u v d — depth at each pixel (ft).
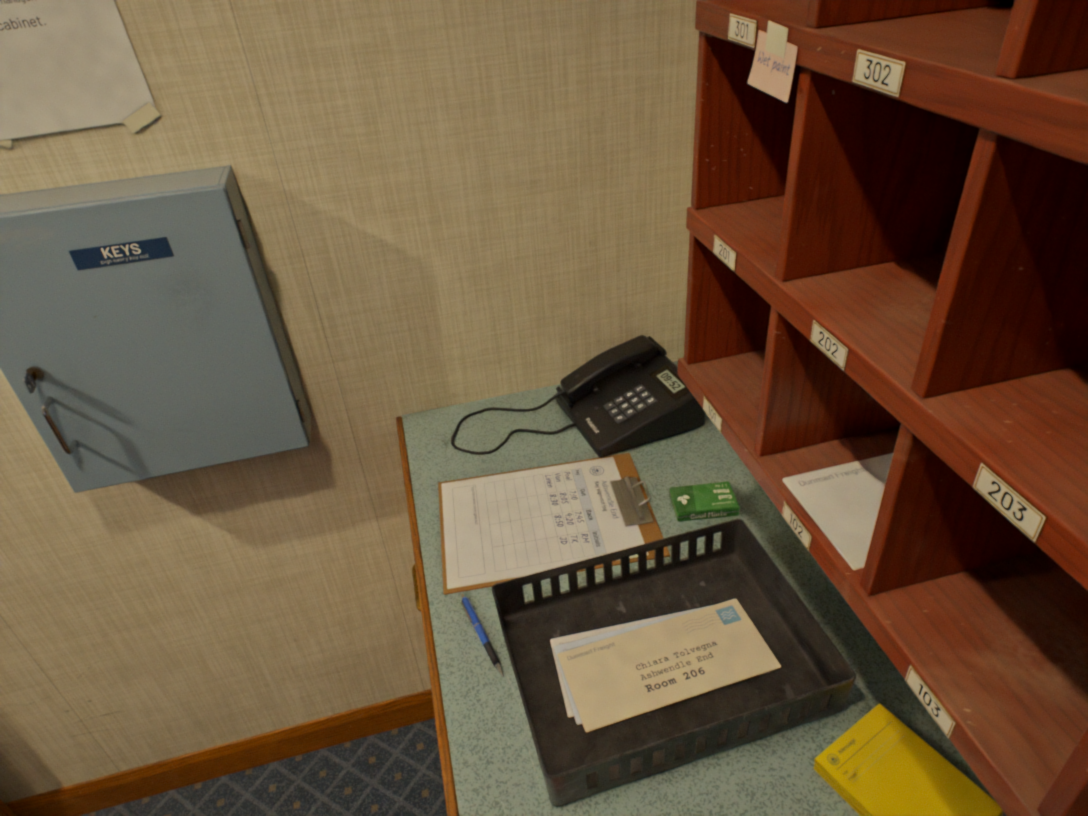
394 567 5.050
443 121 3.528
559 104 3.619
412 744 5.847
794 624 2.903
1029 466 1.222
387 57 3.319
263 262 3.684
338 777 5.671
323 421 4.274
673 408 3.924
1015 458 1.240
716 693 2.750
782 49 1.586
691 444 3.973
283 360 3.707
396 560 5.019
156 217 3.155
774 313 1.883
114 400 3.560
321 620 5.154
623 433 3.900
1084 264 1.300
